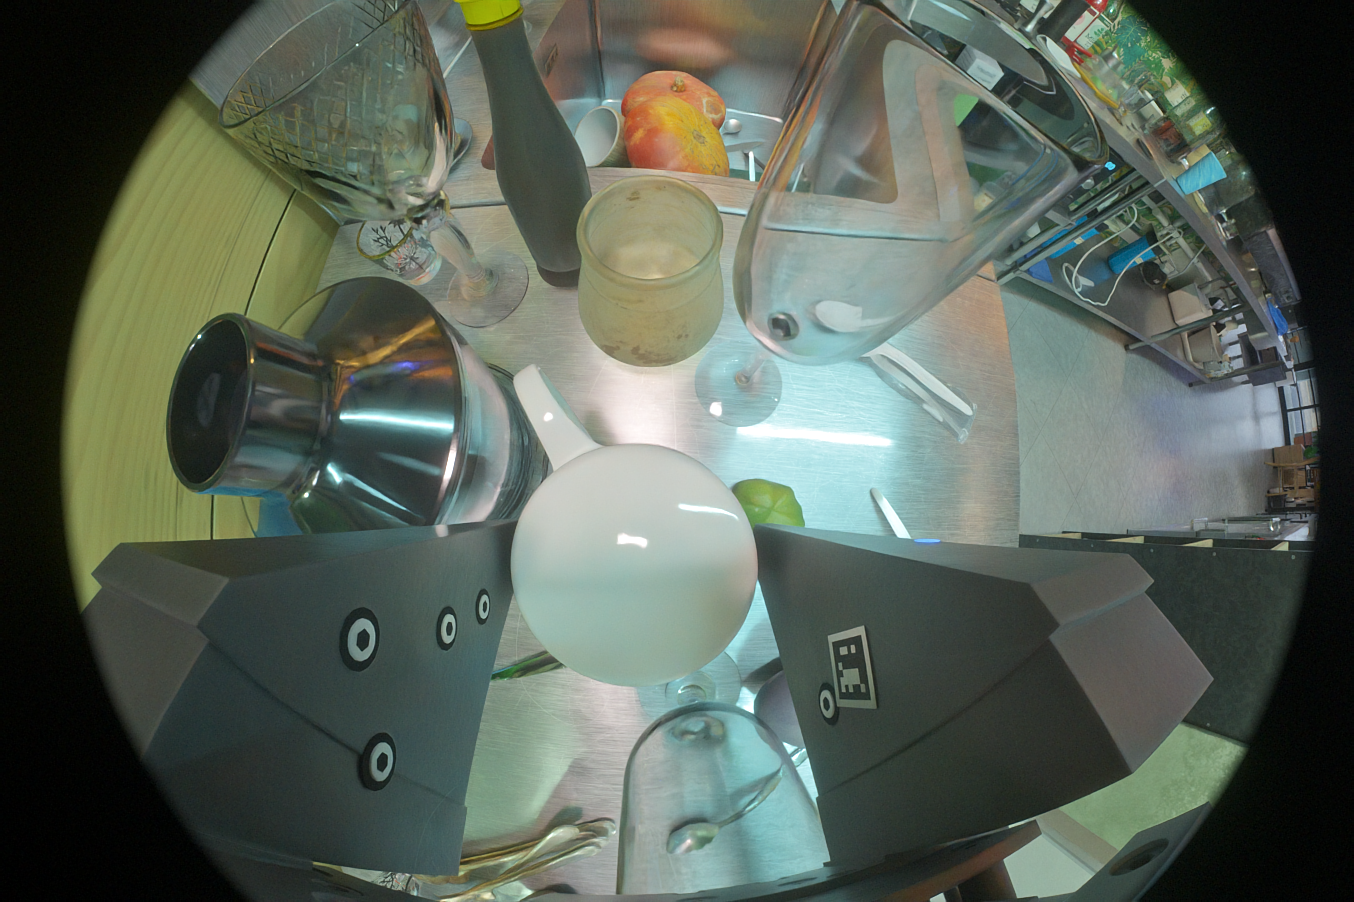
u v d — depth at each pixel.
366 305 0.107
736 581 0.092
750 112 0.604
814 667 0.069
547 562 0.088
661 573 0.089
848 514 0.243
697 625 0.090
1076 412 1.280
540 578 0.088
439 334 0.116
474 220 0.239
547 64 0.310
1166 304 1.281
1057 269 1.127
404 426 0.104
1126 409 1.341
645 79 0.477
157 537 0.107
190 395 0.061
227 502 0.168
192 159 0.084
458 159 0.248
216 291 0.138
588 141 0.494
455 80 0.262
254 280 0.170
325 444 0.088
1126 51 0.391
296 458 0.078
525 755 0.207
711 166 0.451
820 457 0.245
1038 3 0.350
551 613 0.087
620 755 0.214
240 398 0.079
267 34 0.079
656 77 0.476
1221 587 0.389
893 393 0.255
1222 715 0.285
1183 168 0.503
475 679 0.065
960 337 0.267
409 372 0.107
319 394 0.084
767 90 0.547
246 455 0.061
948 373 0.262
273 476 0.073
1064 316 1.333
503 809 0.199
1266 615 0.255
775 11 0.381
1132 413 1.347
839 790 0.052
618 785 0.211
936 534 0.248
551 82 0.347
